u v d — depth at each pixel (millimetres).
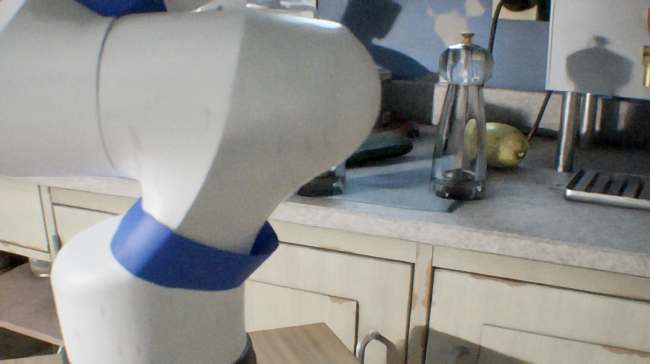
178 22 343
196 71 329
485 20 1161
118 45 334
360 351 823
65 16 346
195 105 332
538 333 754
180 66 330
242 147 344
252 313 915
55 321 1216
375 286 821
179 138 340
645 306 687
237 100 332
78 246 403
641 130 1101
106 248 387
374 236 796
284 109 336
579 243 674
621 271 660
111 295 380
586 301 715
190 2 433
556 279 721
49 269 1404
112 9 353
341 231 813
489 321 774
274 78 332
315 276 853
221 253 376
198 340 406
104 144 349
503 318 765
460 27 1185
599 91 862
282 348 705
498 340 774
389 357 854
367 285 826
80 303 389
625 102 1095
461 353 795
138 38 336
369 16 1248
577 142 1110
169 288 382
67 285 391
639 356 707
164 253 367
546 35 1127
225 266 385
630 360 713
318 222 790
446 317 797
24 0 347
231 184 355
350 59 344
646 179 862
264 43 334
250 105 333
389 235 758
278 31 340
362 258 814
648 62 770
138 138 342
